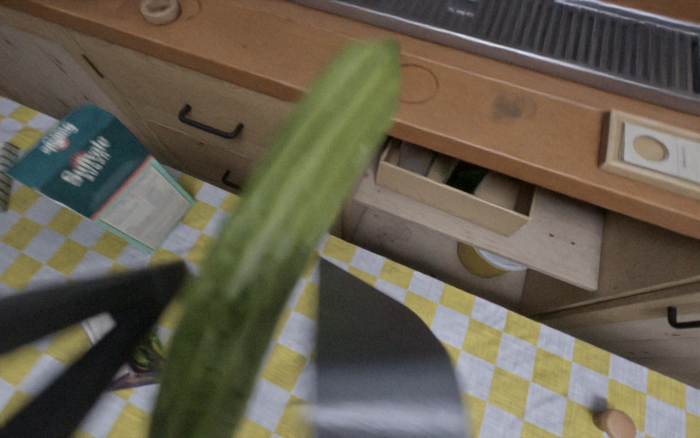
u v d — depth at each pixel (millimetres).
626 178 373
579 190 387
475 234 730
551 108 416
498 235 729
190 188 453
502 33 449
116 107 780
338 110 104
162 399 93
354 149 108
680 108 410
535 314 896
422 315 382
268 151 110
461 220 744
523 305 966
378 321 52
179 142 794
